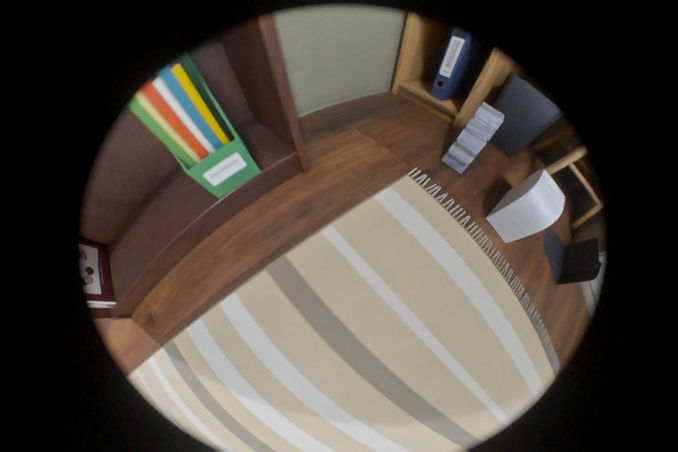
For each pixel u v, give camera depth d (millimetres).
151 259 231
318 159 378
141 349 225
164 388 192
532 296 273
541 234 322
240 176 258
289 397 223
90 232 169
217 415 189
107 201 185
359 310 277
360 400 222
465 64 254
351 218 326
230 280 296
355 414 211
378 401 221
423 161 380
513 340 240
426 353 249
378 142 397
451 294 281
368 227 320
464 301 276
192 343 246
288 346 257
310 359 250
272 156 291
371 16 170
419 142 402
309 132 412
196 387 211
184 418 166
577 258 235
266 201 346
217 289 290
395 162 376
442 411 201
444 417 194
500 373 217
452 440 161
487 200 349
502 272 295
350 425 201
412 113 451
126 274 219
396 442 178
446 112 423
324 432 194
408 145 396
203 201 265
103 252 212
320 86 369
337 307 278
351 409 215
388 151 387
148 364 209
